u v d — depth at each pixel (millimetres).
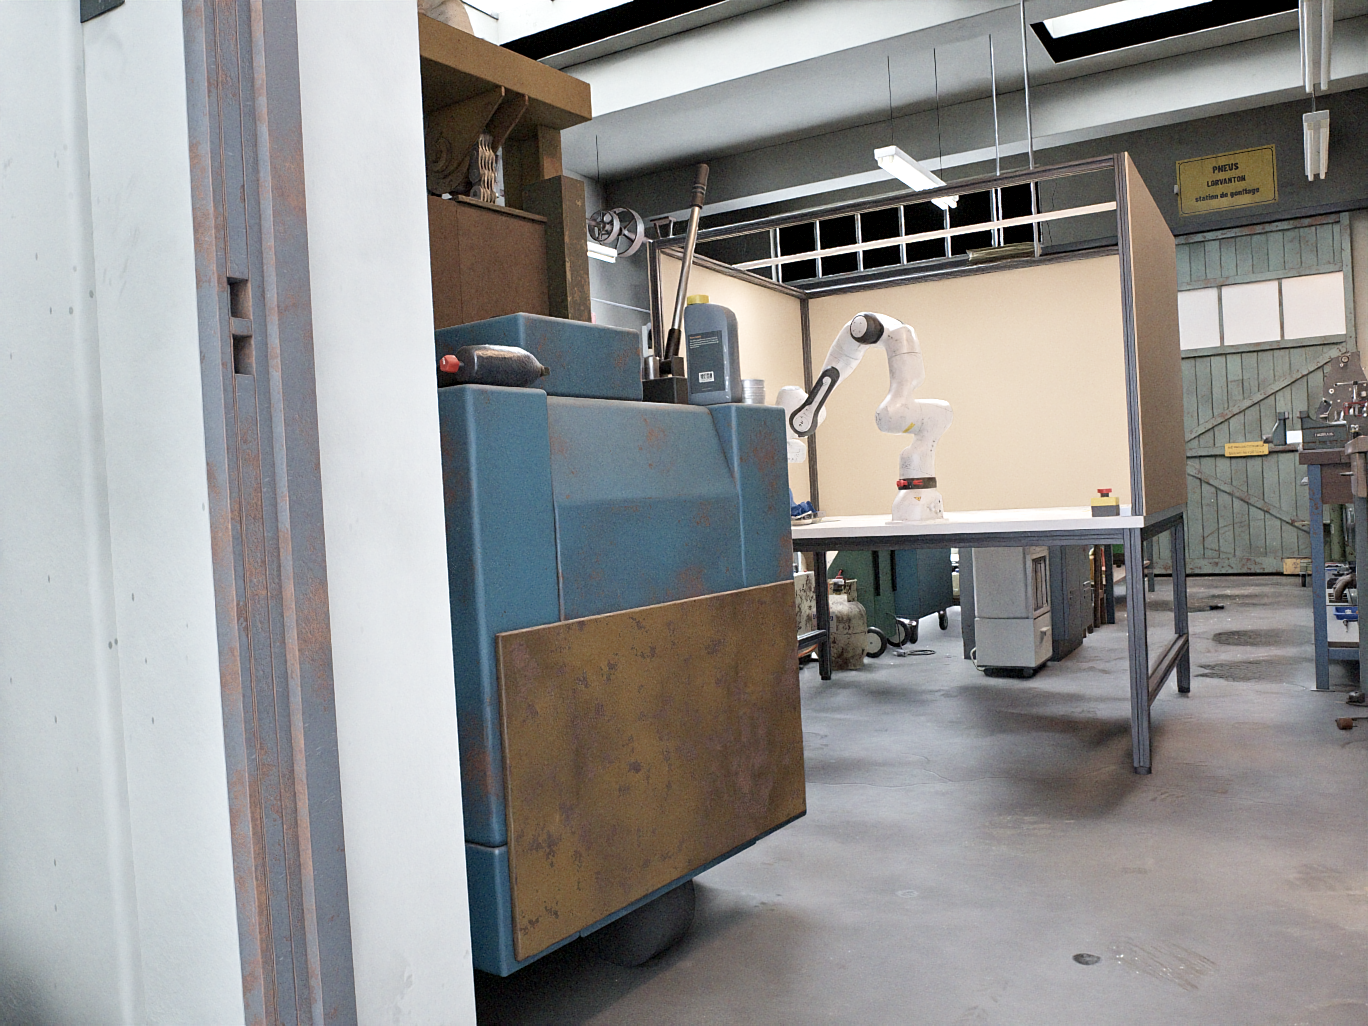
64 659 1043
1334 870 2189
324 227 1078
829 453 4784
